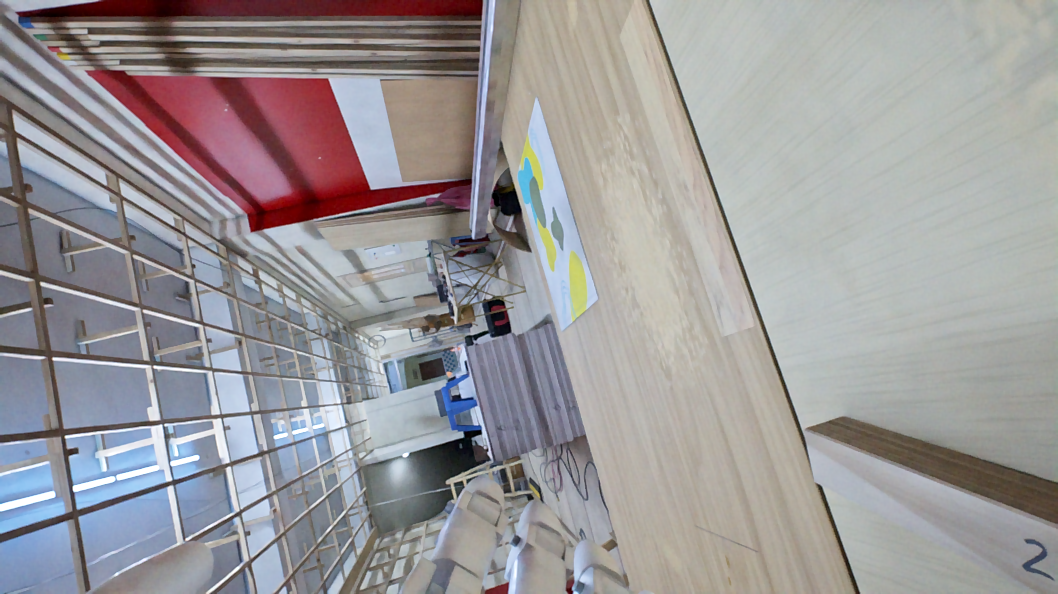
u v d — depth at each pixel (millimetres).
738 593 588
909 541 333
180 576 111
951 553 305
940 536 270
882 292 308
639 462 814
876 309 315
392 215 5713
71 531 2482
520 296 5970
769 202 383
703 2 401
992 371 257
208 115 3680
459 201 5554
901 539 339
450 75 3183
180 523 3365
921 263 279
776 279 397
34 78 2954
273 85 3553
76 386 3372
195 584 116
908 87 263
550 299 1132
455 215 5937
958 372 274
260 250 5964
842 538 395
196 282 4508
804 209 352
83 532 3125
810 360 382
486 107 1094
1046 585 224
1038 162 218
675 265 546
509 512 9524
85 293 2990
